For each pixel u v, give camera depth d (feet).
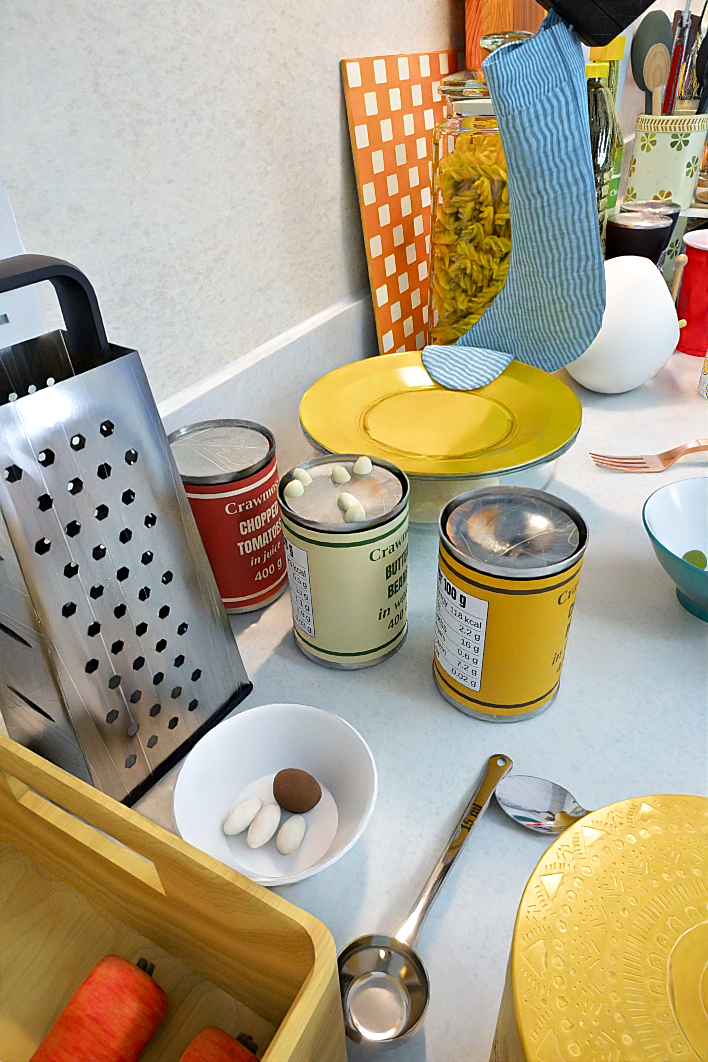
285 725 1.158
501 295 1.788
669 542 1.508
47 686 0.993
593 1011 0.493
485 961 0.930
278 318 1.819
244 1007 0.869
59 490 0.883
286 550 1.287
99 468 1.165
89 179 1.223
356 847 1.067
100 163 1.234
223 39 1.409
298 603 1.325
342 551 1.193
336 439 1.509
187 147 1.399
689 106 4.679
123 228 1.314
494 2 2.121
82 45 1.148
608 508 1.795
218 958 0.841
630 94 4.604
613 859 0.583
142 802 1.145
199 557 1.121
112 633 1.015
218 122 1.455
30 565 0.877
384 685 1.332
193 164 1.425
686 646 1.386
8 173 1.095
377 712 1.279
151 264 1.396
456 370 1.802
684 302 2.531
